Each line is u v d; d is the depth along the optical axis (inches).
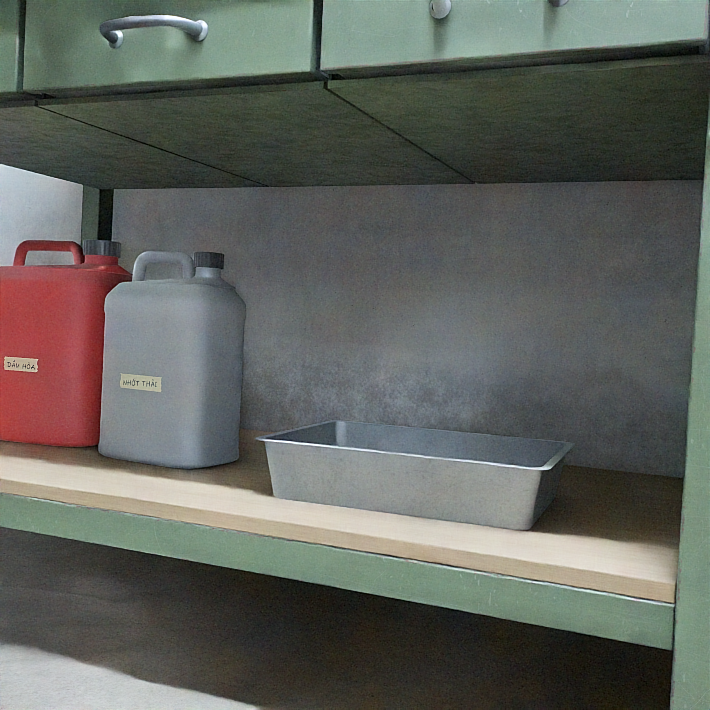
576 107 36.34
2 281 52.84
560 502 42.90
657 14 29.30
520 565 31.75
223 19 35.98
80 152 52.81
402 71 34.39
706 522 29.04
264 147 48.14
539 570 31.48
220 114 40.92
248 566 36.18
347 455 38.44
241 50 35.66
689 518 29.24
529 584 31.55
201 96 37.78
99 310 52.31
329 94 36.30
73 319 51.55
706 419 29.01
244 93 36.91
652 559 32.76
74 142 49.77
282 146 47.59
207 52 36.30
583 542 34.83
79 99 40.35
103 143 49.57
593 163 47.81
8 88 40.59
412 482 37.56
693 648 29.24
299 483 39.54
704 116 36.79
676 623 29.45
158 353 46.97
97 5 38.52
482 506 36.63
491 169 51.08
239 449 54.60
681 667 29.39
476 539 34.34
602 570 30.81
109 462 47.46
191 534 37.28
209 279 47.53
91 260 53.98
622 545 34.70
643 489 47.96
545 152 45.57
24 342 52.39
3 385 52.91
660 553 33.75
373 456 38.00
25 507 40.92
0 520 41.53
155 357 47.07
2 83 40.73
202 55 36.40
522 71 32.21
